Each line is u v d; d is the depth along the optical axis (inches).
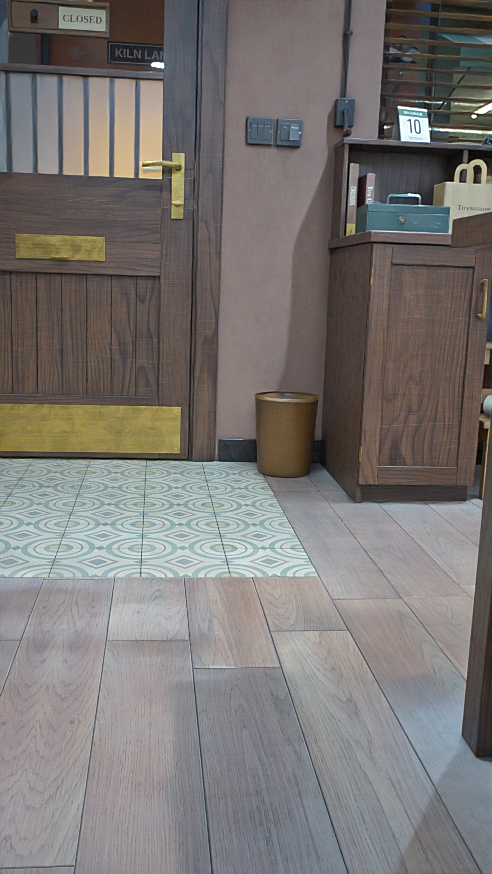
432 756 45.76
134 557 76.75
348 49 109.16
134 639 59.28
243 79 109.28
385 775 43.82
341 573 74.33
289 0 107.95
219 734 47.25
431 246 92.77
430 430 97.25
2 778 42.42
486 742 45.55
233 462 118.50
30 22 105.64
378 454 97.19
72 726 47.55
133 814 39.94
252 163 111.45
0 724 47.50
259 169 111.69
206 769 43.82
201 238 112.08
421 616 65.21
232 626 62.11
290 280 114.98
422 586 71.78
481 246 41.94
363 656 57.90
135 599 66.67
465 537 86.43
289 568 75.18
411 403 96.39
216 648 58.29
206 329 114.52
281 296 115.29
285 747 46.15
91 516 89.37
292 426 108.22
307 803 41.23
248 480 108.04
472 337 95.25
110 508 92.73
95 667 54.84
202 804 40.88
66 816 39.61
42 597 66.45
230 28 107.90
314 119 111.15
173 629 61.20
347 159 106.85
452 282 94.10
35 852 37.07
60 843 37.71
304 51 109.35
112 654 56.86
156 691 51.95
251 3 107.57
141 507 93.58
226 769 43.88
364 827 39.55
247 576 72.81
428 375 95.94
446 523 91.34
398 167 112.92
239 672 54.83
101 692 51.60
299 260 114.57
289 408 107.56
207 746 45.99
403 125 108.23
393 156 112.57
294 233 113.79
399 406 96.31
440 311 94.61
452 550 81.99
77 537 82.01
